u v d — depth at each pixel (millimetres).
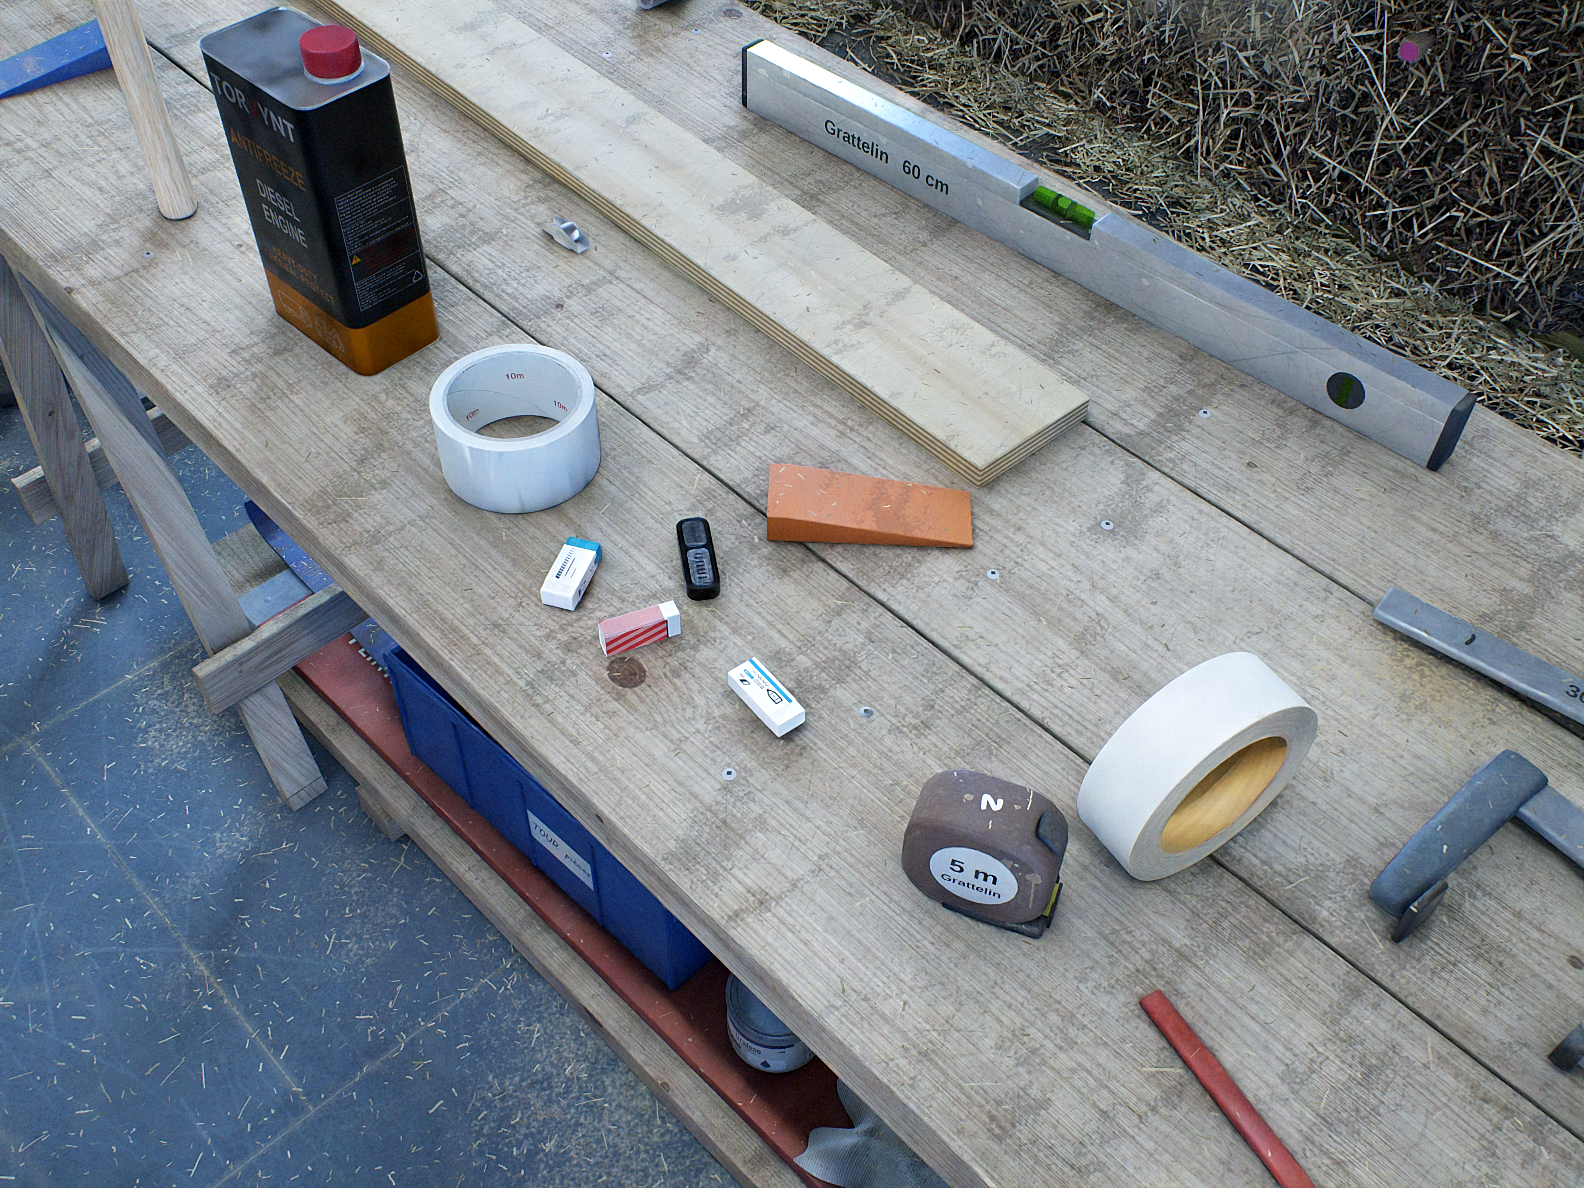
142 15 1287
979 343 993
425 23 1252
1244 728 670
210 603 1516
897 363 978
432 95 1213
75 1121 1445
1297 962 721
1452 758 802
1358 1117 671
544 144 1137
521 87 1190
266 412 961
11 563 1915
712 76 1241
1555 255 2123
